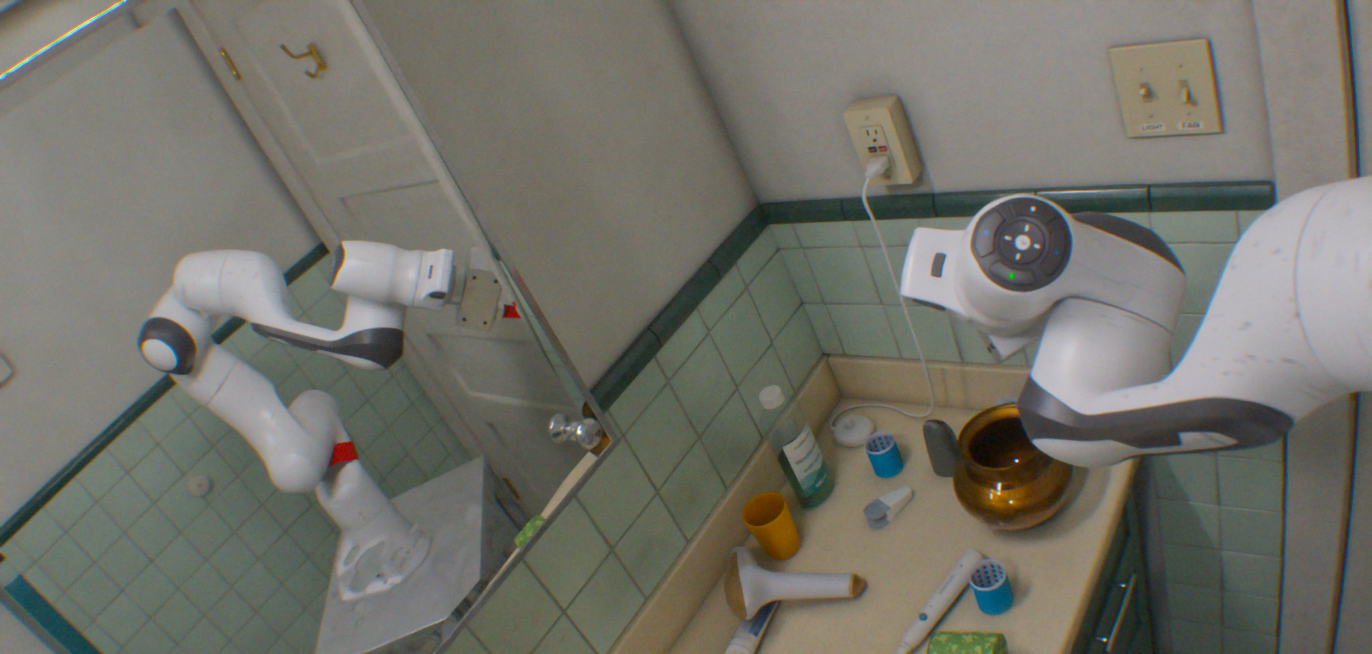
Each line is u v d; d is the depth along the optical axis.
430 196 0.844
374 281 0.804
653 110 1.255
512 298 0.923
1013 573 1.144
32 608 0.582
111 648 0.626
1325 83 0.799
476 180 1.043
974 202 1.181
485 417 0.902
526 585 1.107
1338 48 0.768
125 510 0.638
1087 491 1.195
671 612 1.292
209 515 0.692
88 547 0.615
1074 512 1.177
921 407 1.491
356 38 0.774
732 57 1.272
